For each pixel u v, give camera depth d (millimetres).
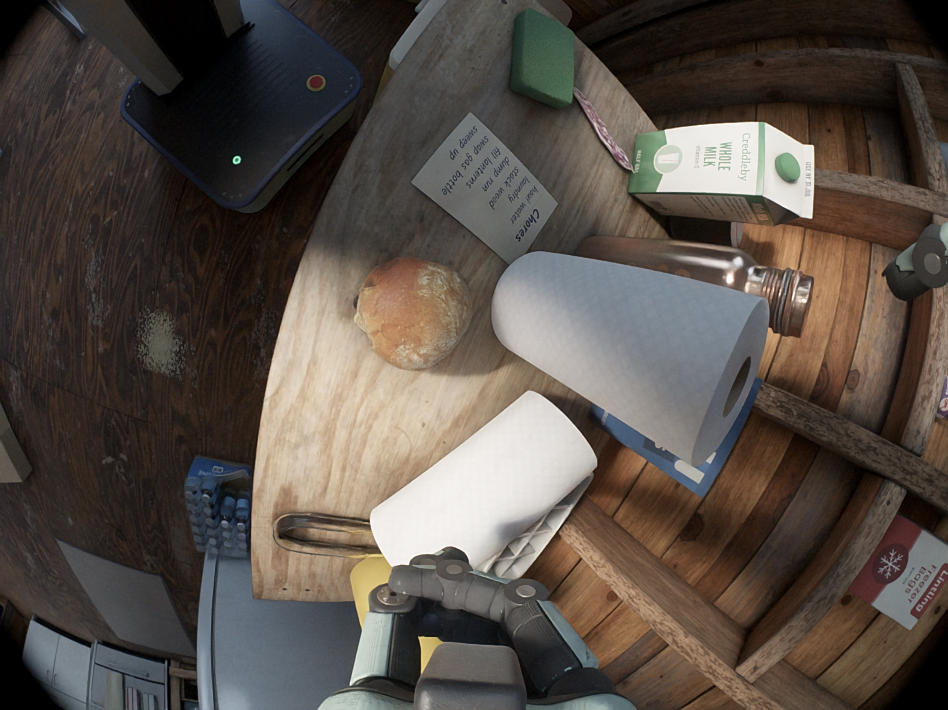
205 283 743
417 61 205
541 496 275
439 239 275
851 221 268
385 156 228
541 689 66
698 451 154
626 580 408
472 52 221
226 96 433
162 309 684
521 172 288
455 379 332
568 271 249
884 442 157
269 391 242
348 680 614
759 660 166
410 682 72
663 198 337
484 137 258
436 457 355
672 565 457
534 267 284
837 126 280
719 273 202
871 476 186
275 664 545
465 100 238
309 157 715
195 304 743
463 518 261
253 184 551
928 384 109
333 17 608
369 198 234
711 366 132
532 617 101
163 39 199
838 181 242
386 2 653
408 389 309
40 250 330
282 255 845
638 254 277
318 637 738
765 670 148
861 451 185
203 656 410
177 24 196
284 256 849
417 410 322
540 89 242
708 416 138
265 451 254
